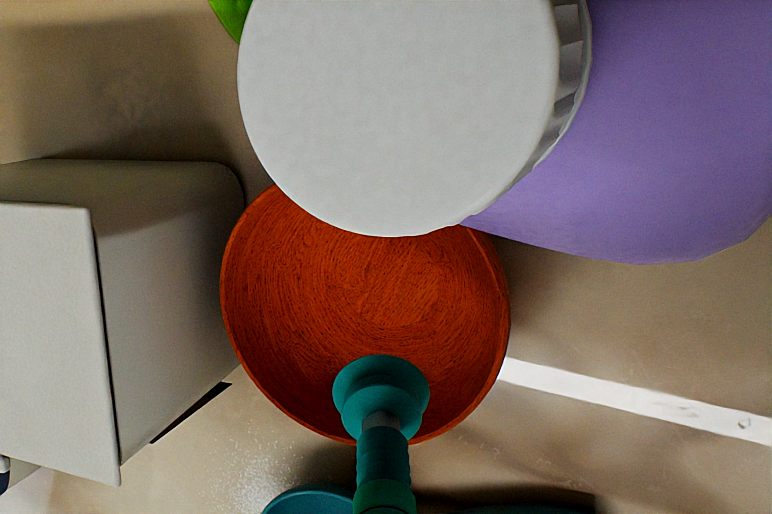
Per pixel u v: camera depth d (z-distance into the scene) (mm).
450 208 94
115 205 315
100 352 310
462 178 92
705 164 117
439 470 388
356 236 364
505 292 294
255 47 101
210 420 455
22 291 322
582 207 122
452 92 90
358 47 94
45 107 450
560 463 355
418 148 94
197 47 389
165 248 339
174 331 352
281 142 103
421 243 350
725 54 109
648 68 108
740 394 310
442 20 88
